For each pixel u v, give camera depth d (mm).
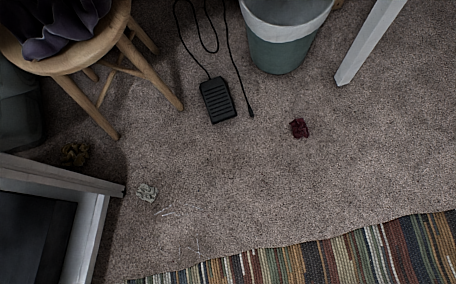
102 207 853
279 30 744
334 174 934
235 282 894
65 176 668
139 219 971
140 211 977
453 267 838
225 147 993
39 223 743
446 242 854
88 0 534
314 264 880
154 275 926
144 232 960
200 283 904
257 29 781
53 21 570
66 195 858
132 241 958
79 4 559
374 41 748
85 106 814
